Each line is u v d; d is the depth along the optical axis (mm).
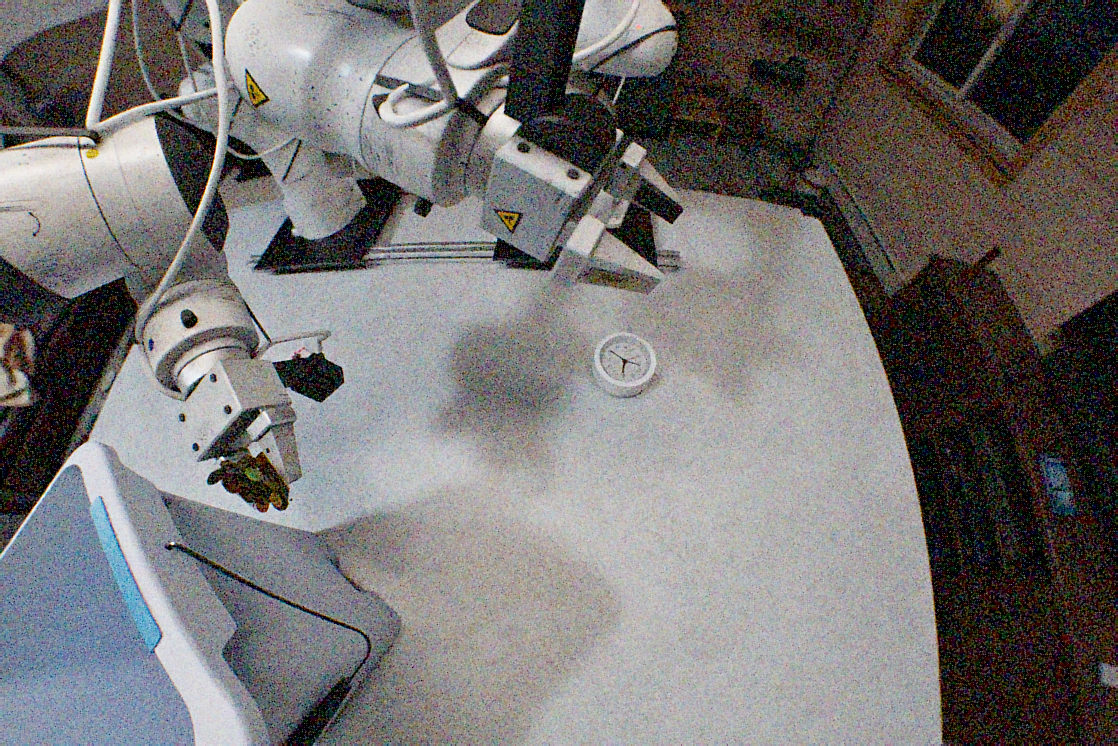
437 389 543
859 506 461
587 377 556
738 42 1777
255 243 713
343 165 2121
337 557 420
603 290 633
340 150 167
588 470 493
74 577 152
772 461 497
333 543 432
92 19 1070
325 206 614
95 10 102
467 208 737
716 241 703
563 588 421
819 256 703
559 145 145
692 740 327
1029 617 512
